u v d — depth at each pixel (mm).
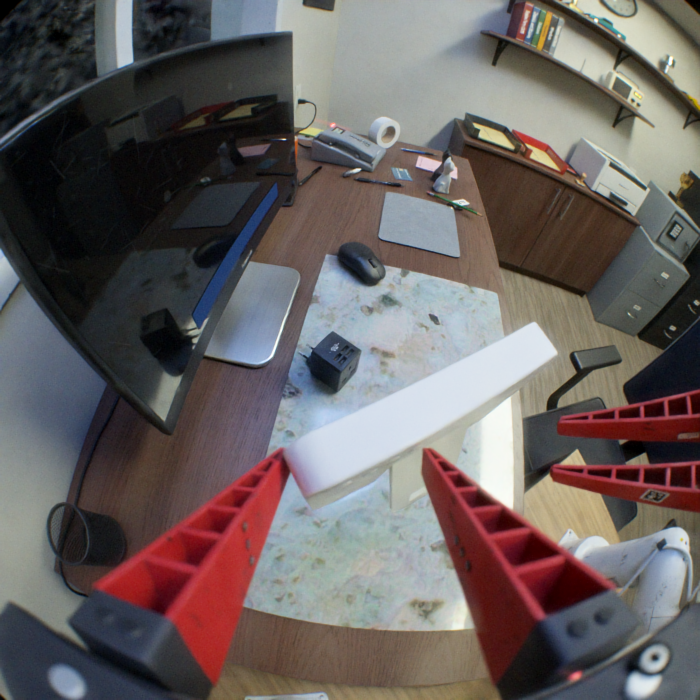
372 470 137
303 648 291
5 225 83
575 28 693
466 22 930
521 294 1780
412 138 1661
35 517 257
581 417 142
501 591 51
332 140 820
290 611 316
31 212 100
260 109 348
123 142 155
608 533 460
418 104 1459
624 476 112
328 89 1404
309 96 1147
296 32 707
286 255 635
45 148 89
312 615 317
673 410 111
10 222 86
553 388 1449
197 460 409
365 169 869
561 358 1562
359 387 496
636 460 1269
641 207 1297
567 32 745
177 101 190
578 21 634
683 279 1238
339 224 710
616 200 1238
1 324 207
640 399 729
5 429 221
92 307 178
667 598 158
